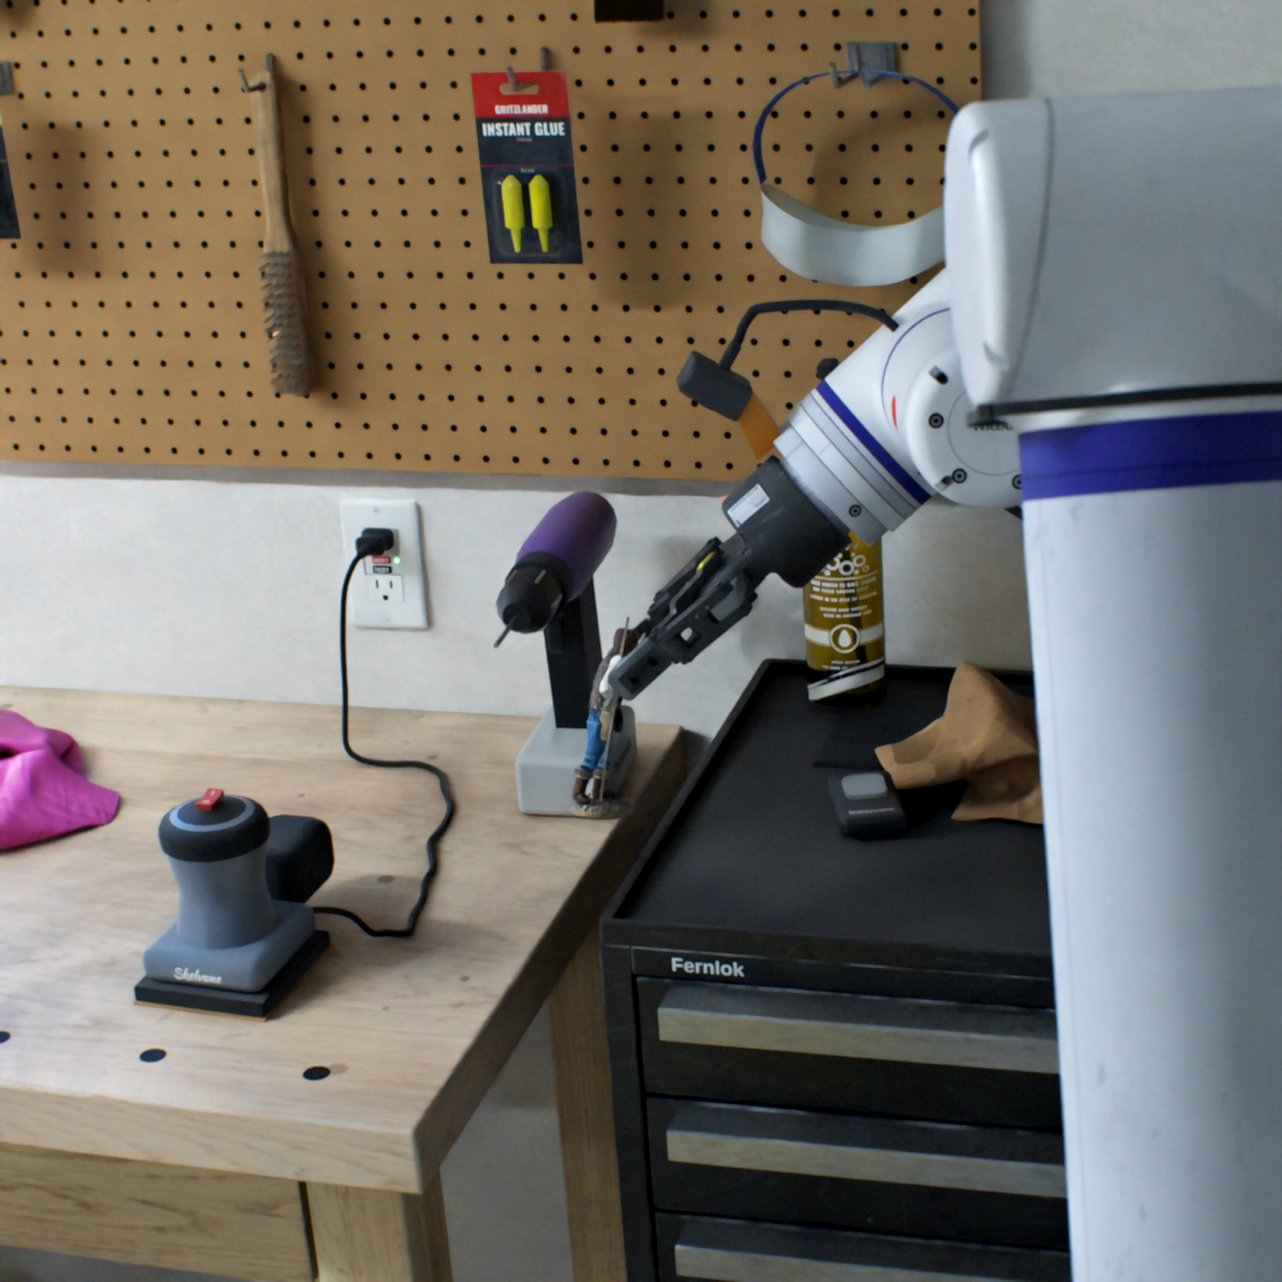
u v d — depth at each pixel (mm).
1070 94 2017
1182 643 990
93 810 2188
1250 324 990
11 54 2217
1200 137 994
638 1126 1885
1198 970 994
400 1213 1820
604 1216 2385
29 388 2331
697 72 2065
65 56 2204
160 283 2258
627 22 2065
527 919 1992
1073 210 983
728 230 2106
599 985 2295
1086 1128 1029
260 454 2292
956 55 2005
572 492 2252
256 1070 1815
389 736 2314
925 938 1801
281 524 2339
